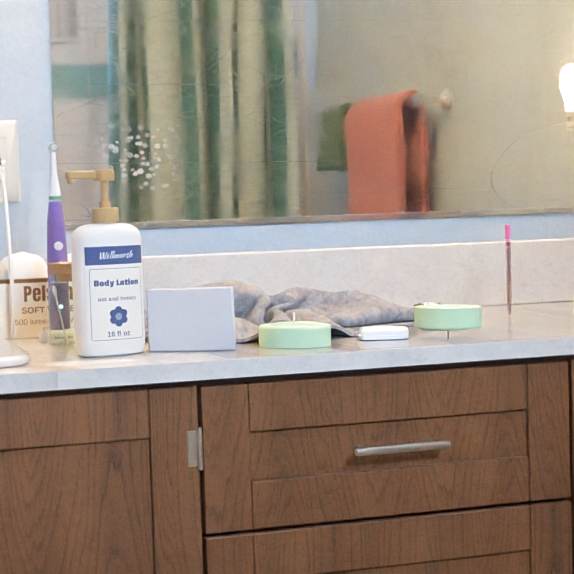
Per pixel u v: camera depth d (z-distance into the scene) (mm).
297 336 1795
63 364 1708
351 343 1841
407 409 1792
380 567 1798
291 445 1756
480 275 2386
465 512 1822
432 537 1810
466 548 1824
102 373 1656
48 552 1674
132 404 1689
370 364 1753
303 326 1796
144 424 1694
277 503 1747
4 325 2064
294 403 1748
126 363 1696
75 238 1772
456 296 2375
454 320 1810
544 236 2439
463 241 2395
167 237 2246
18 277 2074
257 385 1733
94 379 1653
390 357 1761
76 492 1680
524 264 2409
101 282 1768
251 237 2286
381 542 1790
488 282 2391
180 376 1683
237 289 1982
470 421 1826
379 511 1787
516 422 1845
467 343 1800
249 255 2267
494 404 1827
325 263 2305
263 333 1820
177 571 1713
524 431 1849
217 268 2252
